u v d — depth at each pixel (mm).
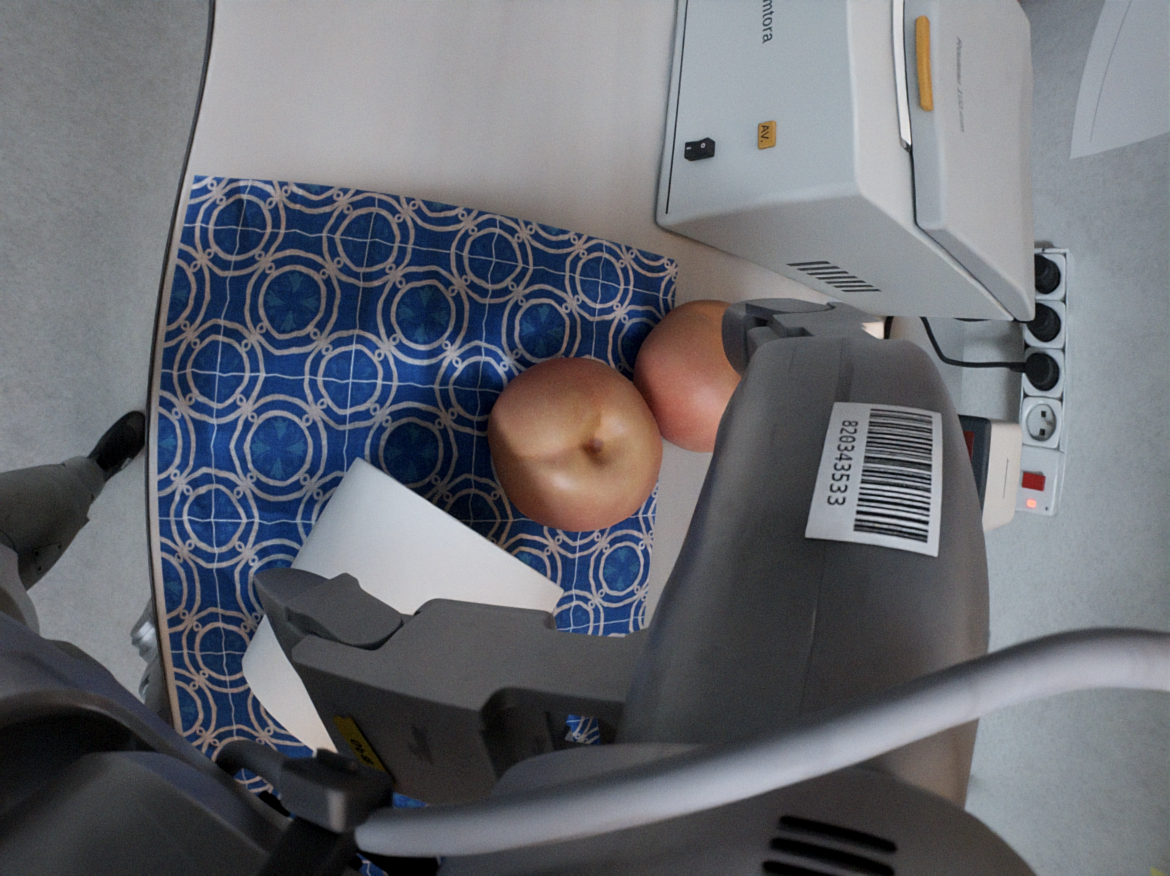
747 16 290
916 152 263
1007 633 573
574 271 332
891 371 80
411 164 274
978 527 60
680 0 339
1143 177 462
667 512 392
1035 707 528
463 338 302
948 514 57
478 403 311
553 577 348
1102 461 493
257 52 216
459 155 287
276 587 108
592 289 340
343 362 270
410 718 77
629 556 378
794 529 61
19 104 730
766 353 96
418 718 76
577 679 75
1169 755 440
